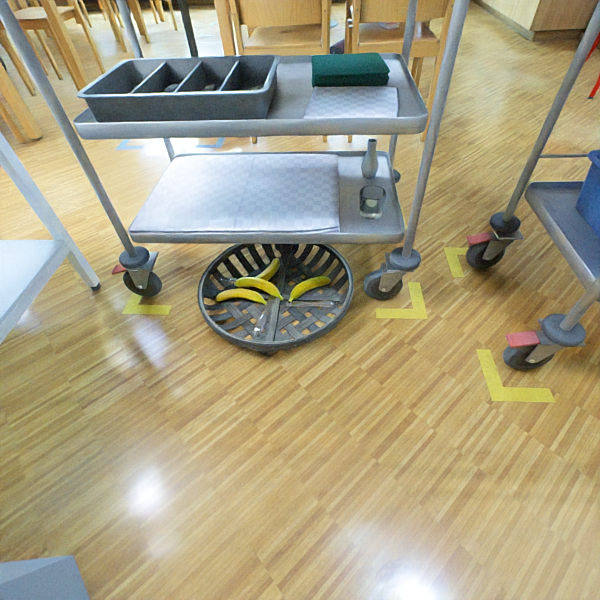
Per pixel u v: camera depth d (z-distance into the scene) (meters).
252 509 0.772
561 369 0.972
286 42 1.670
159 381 0.995
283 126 0.759
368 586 0.677
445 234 1.386
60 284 1.278
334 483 0.802
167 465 0.841
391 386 0.959
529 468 0.807
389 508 0.764
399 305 1.151
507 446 0.841
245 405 0.938
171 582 0.693
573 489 0.775
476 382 0.956
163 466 0.840
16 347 1.094
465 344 1.040
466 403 0.917
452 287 1.195
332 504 0.773
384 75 0.915
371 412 0.912
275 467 0.830
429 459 0.828
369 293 1.140
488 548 0.710
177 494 0.798
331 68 0.949
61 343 1.098
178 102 0.768
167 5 5.195
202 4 5.164
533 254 1.290
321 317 1.125
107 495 0.802
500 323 1.086
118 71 0.907
